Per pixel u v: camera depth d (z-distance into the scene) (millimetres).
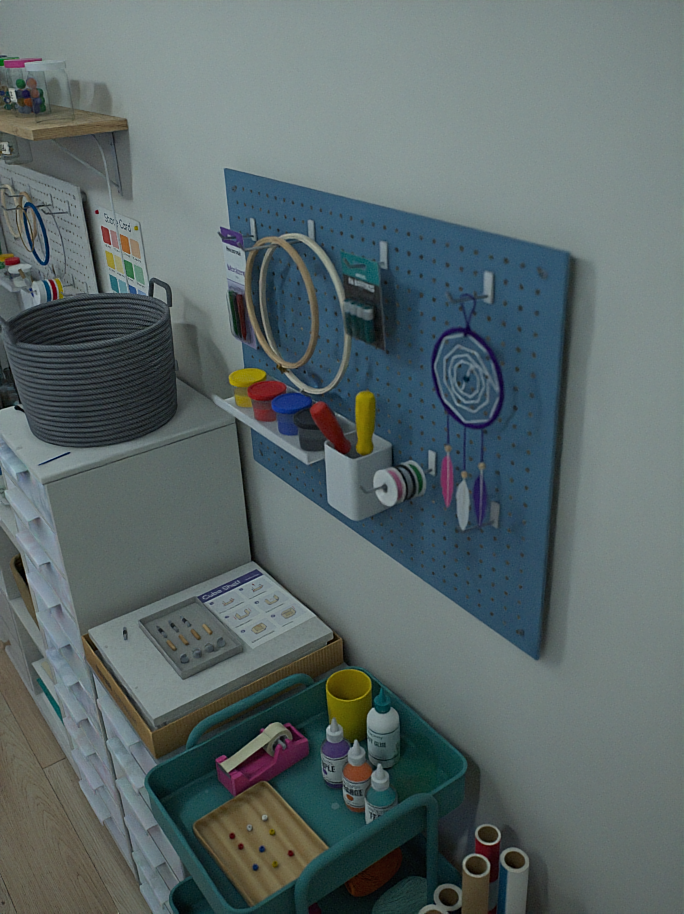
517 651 1276
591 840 1268
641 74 836
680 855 1123
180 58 1561
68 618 1797
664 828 1132
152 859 1745
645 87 837
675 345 897
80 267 2277
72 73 1992
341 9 1164
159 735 1495
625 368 958
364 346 1313
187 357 1946
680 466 937
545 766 1305
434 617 1433
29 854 2178
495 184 1033
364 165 1224
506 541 1177
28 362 1611
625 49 842
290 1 1249
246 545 1920
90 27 1836
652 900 1196
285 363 1374
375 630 1613
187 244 1770
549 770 1300
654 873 1175
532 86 945
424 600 1442
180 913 1577
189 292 1832
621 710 1131
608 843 1237
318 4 1200
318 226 1317
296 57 1278
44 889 2090
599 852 1261
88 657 1721
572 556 1118
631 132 864
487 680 1362
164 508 1762
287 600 1764
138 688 1558
